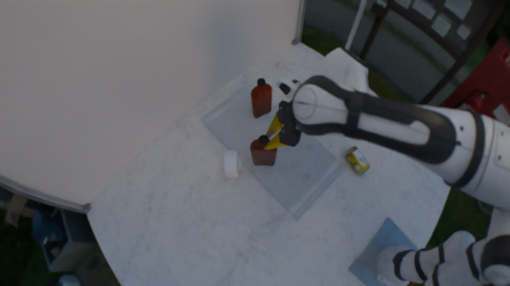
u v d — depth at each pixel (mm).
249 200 713
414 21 1097
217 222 680
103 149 608
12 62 122
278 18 822
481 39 599
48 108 314
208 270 607
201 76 780
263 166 762
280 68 978
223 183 740
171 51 577
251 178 747
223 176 751
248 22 722
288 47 1054
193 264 614
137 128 698
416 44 2386
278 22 846
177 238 653
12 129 204
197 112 874
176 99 766
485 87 810
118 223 664
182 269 604
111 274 1155
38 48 187
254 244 648
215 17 594
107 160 658
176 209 698
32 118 270
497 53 514
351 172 747
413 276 378
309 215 685
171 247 637
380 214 671
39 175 368
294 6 818
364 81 304
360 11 604
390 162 758
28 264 882
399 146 181
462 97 1115
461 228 1200
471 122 127
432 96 1436
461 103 1158
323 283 579
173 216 687
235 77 956
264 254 632
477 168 117
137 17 389
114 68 449
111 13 316
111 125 578
